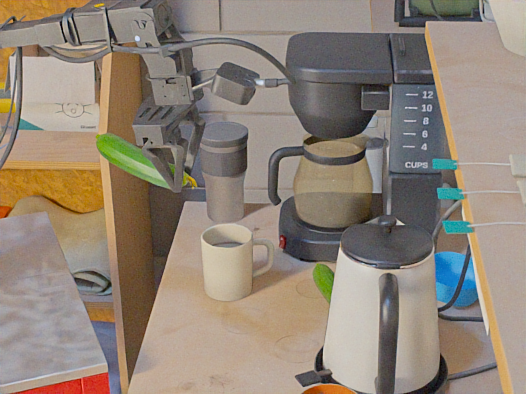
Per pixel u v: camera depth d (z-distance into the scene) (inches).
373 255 50.31
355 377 52.64
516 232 30.04
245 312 61.75
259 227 71.21
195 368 56.80
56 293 60.88
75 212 105.65
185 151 48.22
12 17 49.95
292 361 57.32
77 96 89.05
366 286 50.62
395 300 48.25
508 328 25.65
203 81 47.45
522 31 42.79
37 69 88.73
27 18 96.39
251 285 63.48
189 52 47.52
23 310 59.28
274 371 56.51
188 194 104.29
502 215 30.99
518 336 25.34
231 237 64.05
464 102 39.14
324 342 55.03
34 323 58.08
